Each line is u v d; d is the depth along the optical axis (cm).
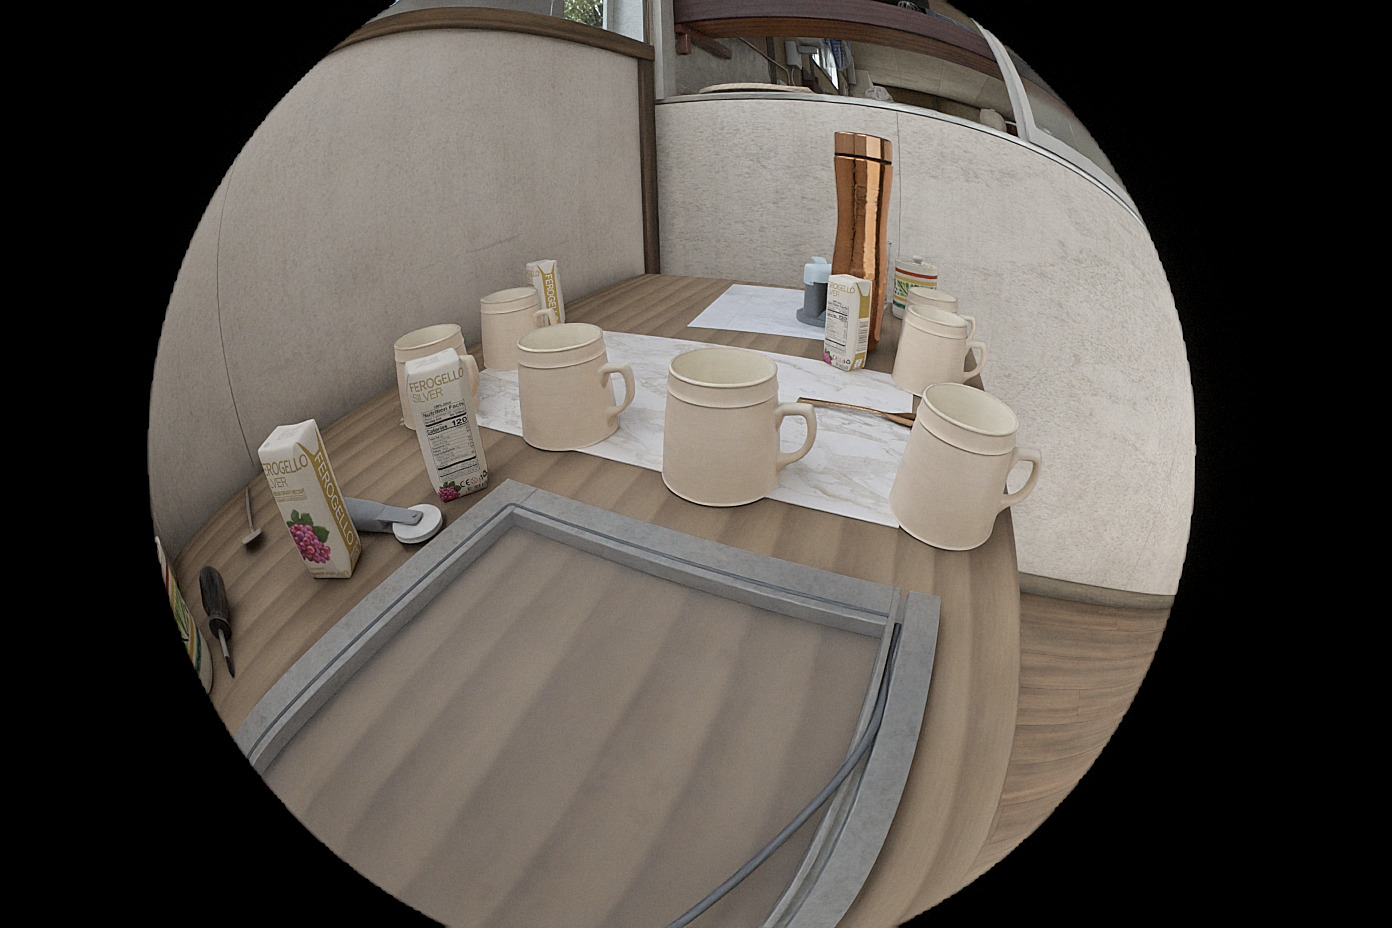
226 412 33.7
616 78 78.6
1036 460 26.0
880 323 57.3
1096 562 87.9
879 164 45.7
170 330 20.4
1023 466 91.8
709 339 63.8
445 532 29.9
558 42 60.8
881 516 31.7
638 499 34.7
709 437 31.5
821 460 38.0
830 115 77.7
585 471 37.9
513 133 62.3
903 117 70.6
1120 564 82.8
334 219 41.2
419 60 39.7
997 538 28.6
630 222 98.4
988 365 87.2
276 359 39.5
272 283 36.0
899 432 41.5
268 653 19.9
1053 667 79.2
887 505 32.7
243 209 27.0
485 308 54.3
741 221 98.4
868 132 76.1
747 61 132.4
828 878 11.2
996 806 12.2
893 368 51.8
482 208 62.7
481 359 61.5
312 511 23.8
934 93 383.6
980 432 24.7
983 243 76.1
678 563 27.5
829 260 94.1
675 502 34.3
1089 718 58.9
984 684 19.1
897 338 65.2
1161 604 70.0
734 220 98.9
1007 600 23.7
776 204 93.1
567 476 37.4
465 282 64.3
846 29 77.2
